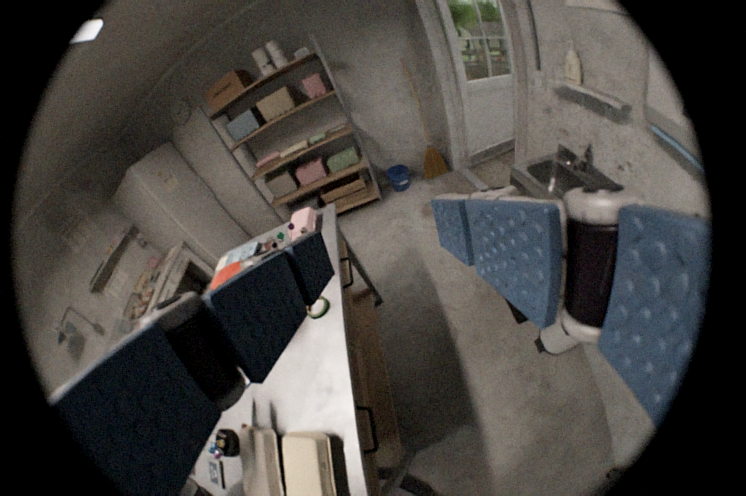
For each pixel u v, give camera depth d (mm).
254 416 395
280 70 1193
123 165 1298
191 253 1768
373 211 2233
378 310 1469
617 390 302
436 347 1145
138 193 1216
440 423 822
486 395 828
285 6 956
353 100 1756
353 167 1956
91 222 863
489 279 50
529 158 914
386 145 2151
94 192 901
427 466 657
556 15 207
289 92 1404
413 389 1019
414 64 1521
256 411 405
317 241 94
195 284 2150
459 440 709
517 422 634
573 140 533
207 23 755
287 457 257
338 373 432
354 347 613
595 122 367
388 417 808
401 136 2089
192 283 2105
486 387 859
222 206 2349
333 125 1919
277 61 1183
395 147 2178
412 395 996
